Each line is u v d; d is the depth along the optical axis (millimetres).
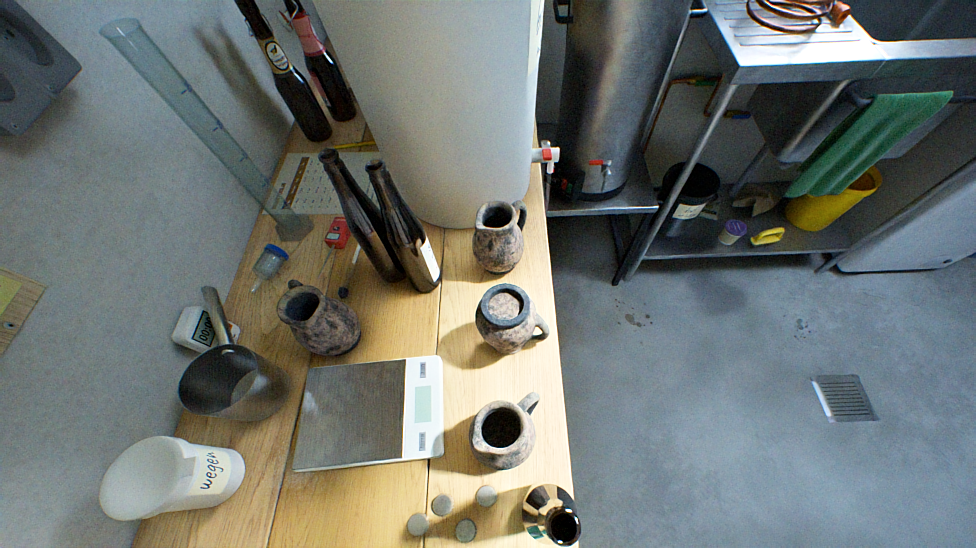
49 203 330
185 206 470
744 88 1218
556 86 1191
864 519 1145
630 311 1505
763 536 1130
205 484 361
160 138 439
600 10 692
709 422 1292
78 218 352
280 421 444
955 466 1208
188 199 474
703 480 1207
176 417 447
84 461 350
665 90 1216
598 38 732
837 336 1432
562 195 1140
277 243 573
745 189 1521
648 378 1371
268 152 638
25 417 309
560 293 1553
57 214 336
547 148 556
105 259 374
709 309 1501
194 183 484
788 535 1130
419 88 364
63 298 338
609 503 1182
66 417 337
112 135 385
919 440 1248
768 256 1616
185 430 441
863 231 1416
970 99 765
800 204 1397
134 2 413
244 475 416
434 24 313
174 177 456
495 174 492
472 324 499
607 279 1580
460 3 304
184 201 468
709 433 1275
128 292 396
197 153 491
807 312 1484
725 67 780
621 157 986
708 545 1122
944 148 1146
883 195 1336
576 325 1481
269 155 641
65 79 320
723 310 1497
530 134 504
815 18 730
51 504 324
